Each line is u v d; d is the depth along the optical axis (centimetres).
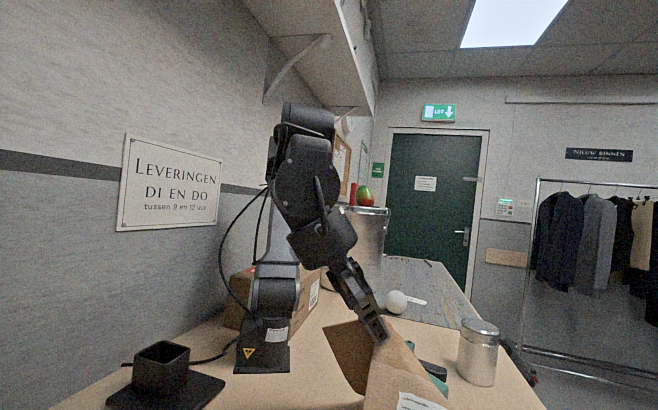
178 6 44.3
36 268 30.4
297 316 57.2
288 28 66.7
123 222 39.0
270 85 71.0
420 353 54.8
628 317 221.2
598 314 226.6
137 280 42.4
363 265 85.0
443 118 257.3
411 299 86.8
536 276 224.3
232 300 56.3
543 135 240.0
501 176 248.1
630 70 218.8
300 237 26.9
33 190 29.4
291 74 85.9
